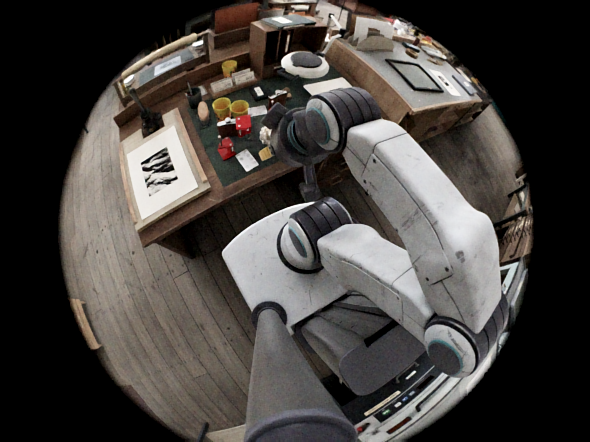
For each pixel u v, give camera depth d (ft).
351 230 1.207
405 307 0.765
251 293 1.883
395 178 0.566
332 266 1.232
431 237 0.521
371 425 2.164
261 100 3.462
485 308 0.437
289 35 2.739
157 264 4.936
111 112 5.704
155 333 4.520
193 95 3.195
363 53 3.583
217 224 5.367
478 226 0.451
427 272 0.568
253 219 5.509
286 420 0.224
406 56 3.933
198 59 3.053
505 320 0.434
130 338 4.326
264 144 3.261
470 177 7.008
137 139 2.928
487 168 7.461
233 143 3.204
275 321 1.150
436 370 2.536
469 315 0.449
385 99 3.788
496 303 0.457
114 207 5.044
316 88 3.618
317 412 0.238
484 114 9.036
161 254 5.007
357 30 3.194
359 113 0.649
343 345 1.006
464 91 4.139
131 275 4.749
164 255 5.012
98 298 4.369
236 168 3.118
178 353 4.499
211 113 3.291
